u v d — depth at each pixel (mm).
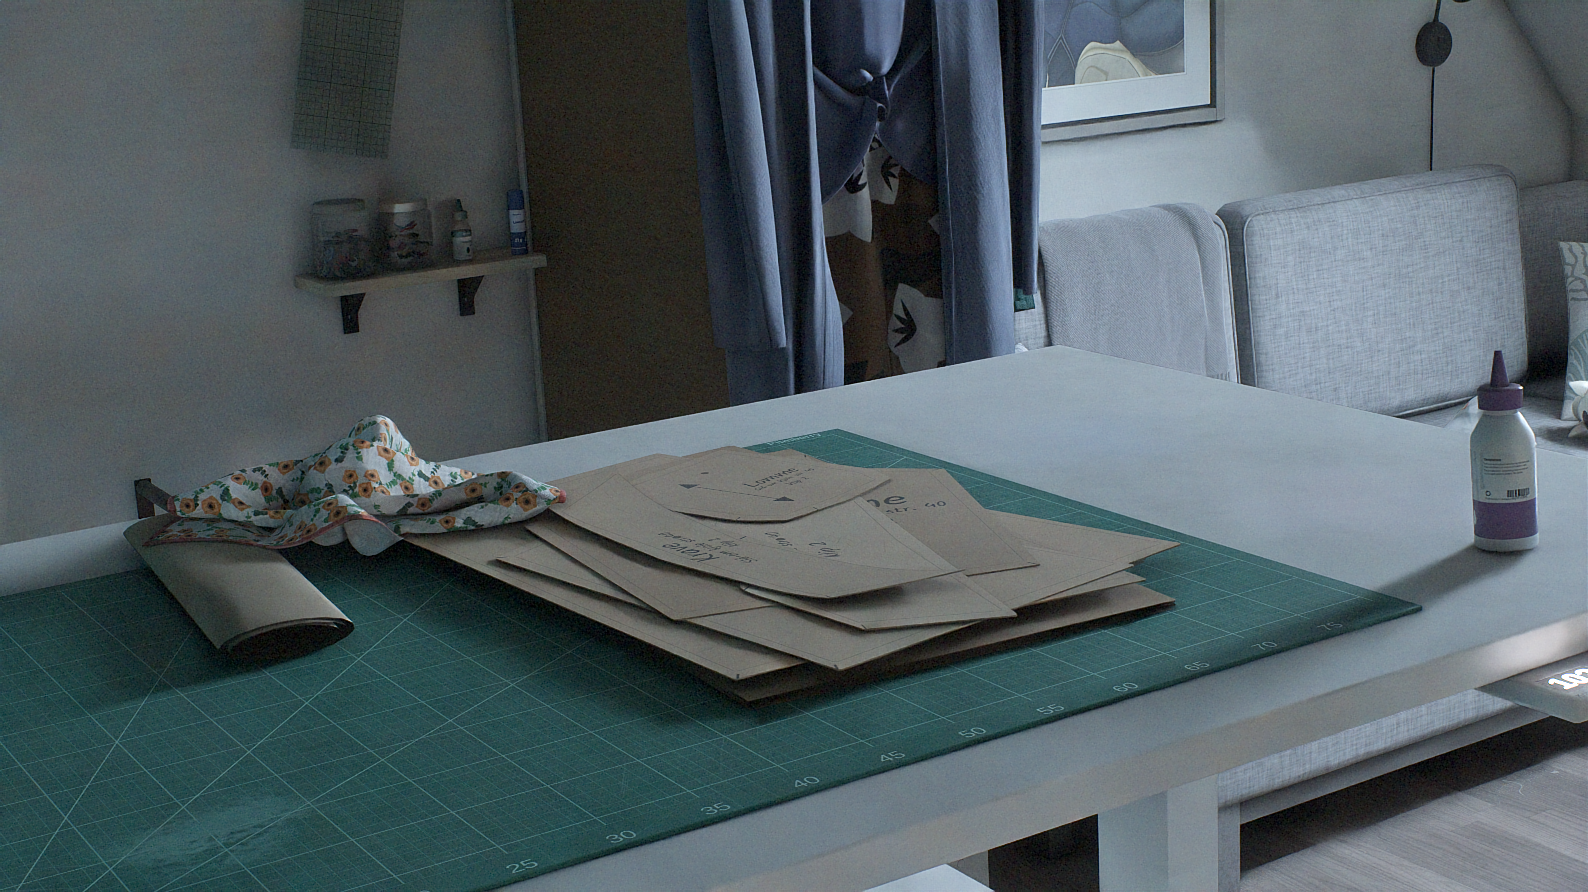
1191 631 1247
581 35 3189
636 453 1731
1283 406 1773
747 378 2790
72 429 3141
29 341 3088
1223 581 1333
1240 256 3872
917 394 1882
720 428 1798
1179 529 1454
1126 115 4057
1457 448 1619
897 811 1032
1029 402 1832
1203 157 4203
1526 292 4452
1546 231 4454
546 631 1306
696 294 3034
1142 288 3712
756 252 2702
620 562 1380
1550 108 4708
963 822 1032
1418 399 4106
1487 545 1368
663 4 2976
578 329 3358
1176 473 1591
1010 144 2943
